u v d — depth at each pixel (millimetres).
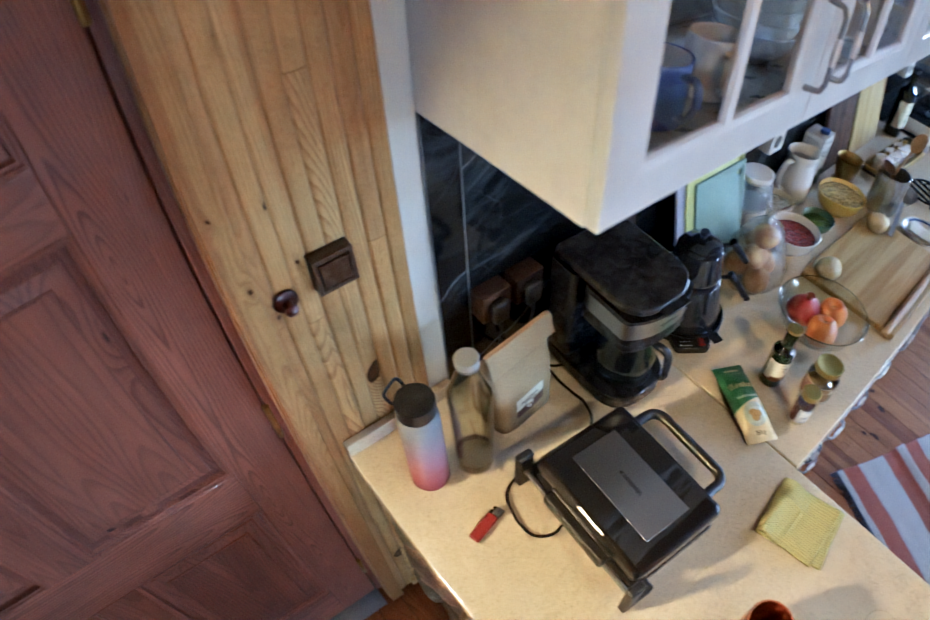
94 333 714
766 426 1191
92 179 591
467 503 1111
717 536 1068
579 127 551
